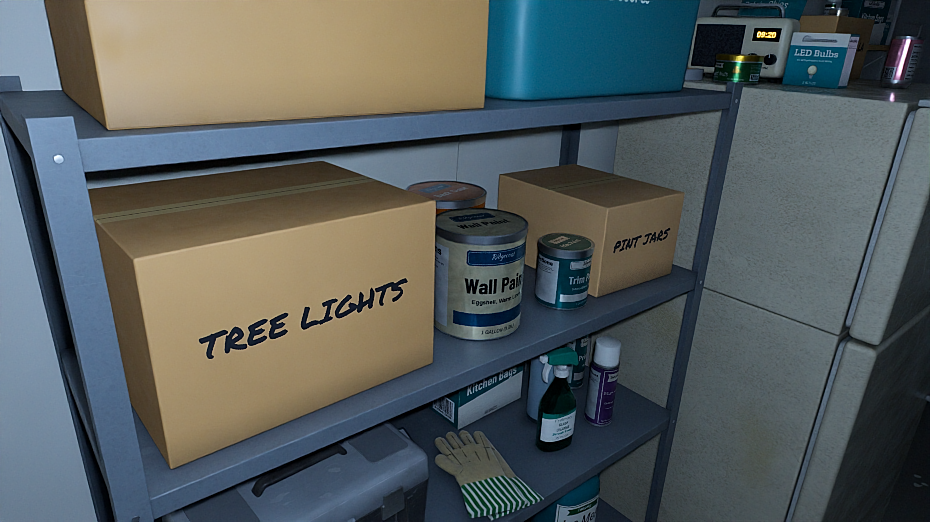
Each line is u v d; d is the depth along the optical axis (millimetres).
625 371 1809
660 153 1565
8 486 991
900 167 1168
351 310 820
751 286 1449
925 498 2565
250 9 607
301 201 833
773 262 1396
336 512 948
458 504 1193
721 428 1594
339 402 853
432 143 1328
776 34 1506
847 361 1315
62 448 1027
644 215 1229
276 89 648
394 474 1019
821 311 1335
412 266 870
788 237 1358
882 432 1590
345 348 833
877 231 1229
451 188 1248
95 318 572
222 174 963
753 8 1700
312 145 663
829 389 1369
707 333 1568
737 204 1433
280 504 936
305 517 916
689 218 1539
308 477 994
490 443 1346
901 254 1195
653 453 1791
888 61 1510
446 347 1011
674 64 1137
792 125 1302
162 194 841
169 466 713
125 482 641
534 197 1314
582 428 1436
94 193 834
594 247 1199
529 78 915
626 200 1212
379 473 1009
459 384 944
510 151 1488
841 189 1254
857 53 1774
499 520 1157
